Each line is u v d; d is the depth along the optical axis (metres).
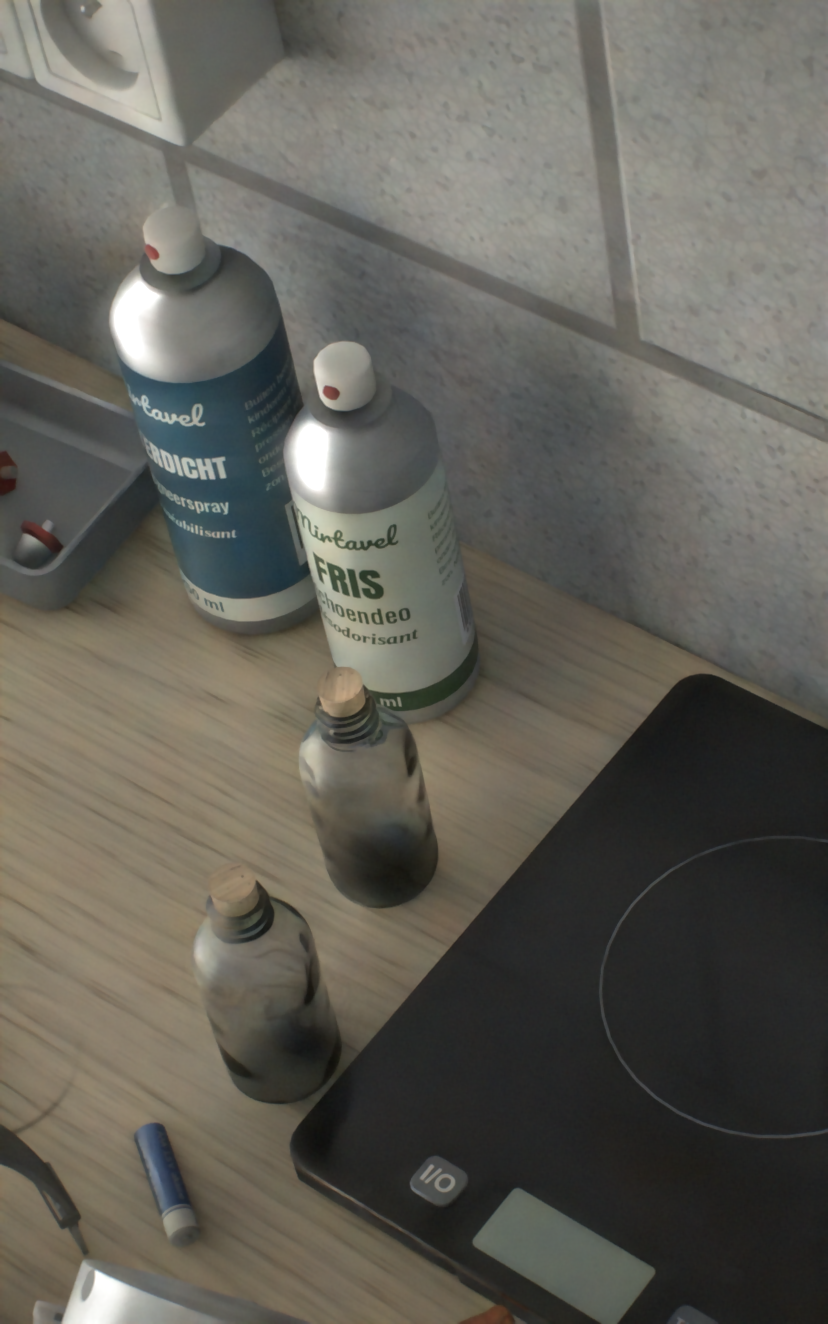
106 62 1.080
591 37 0.982
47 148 1.231
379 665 1.156
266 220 1.169
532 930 1.096
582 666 1.192
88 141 1.208
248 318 1.113
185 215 1.098
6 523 1.269
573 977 1.082
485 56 1.021
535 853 1.116
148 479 1.252
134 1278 0.615
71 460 1.286
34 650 1.232
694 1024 1.065
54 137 1.222
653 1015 1.069
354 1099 1.063
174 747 1.193
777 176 0.973
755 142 0.968
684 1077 1.052
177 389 1.118
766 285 1.013
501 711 1.184
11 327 1.344
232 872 1.027
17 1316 1.053
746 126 0.966
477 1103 1.056
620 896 1.100
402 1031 1.077
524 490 1.186
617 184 1.025
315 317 1.194
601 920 1.095
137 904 1.151
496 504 1.205
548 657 1.197
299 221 1.155
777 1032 1.059
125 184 1.213
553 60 1.001
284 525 1.179
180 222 1.097
